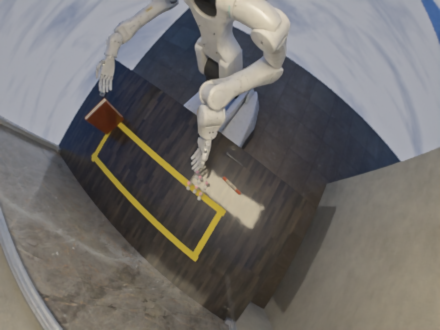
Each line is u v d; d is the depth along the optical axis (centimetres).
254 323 105.8
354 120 177.7
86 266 47.0
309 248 135.0
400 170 70.4
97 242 63.9
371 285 56.9
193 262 84.4
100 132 98.2
